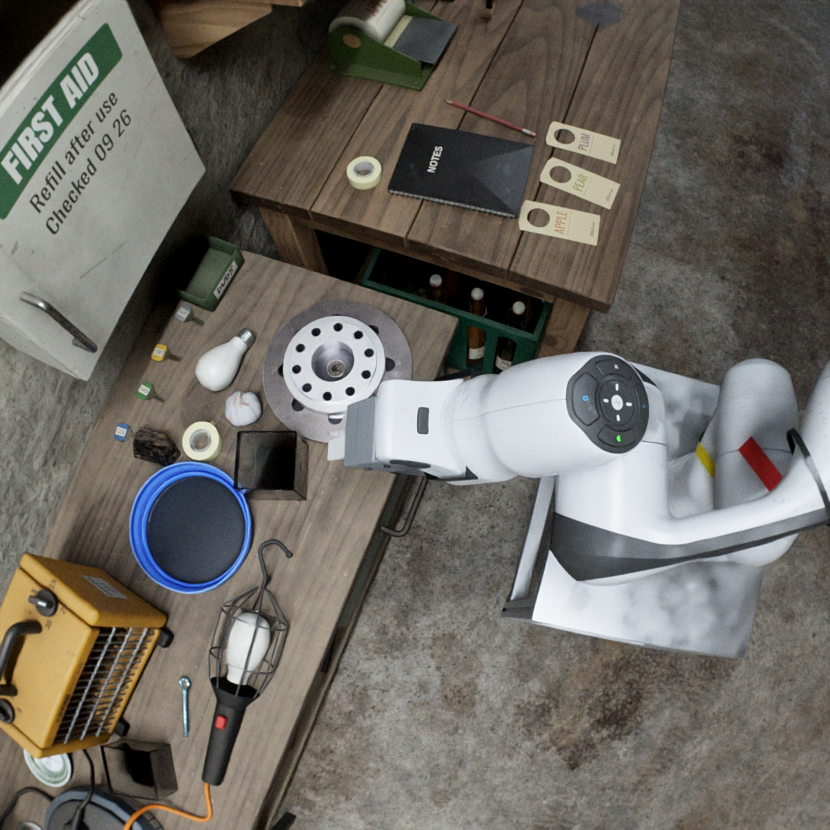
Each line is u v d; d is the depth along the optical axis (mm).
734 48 2249
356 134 1074
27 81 415
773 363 725
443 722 1543
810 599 1574
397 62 1083
